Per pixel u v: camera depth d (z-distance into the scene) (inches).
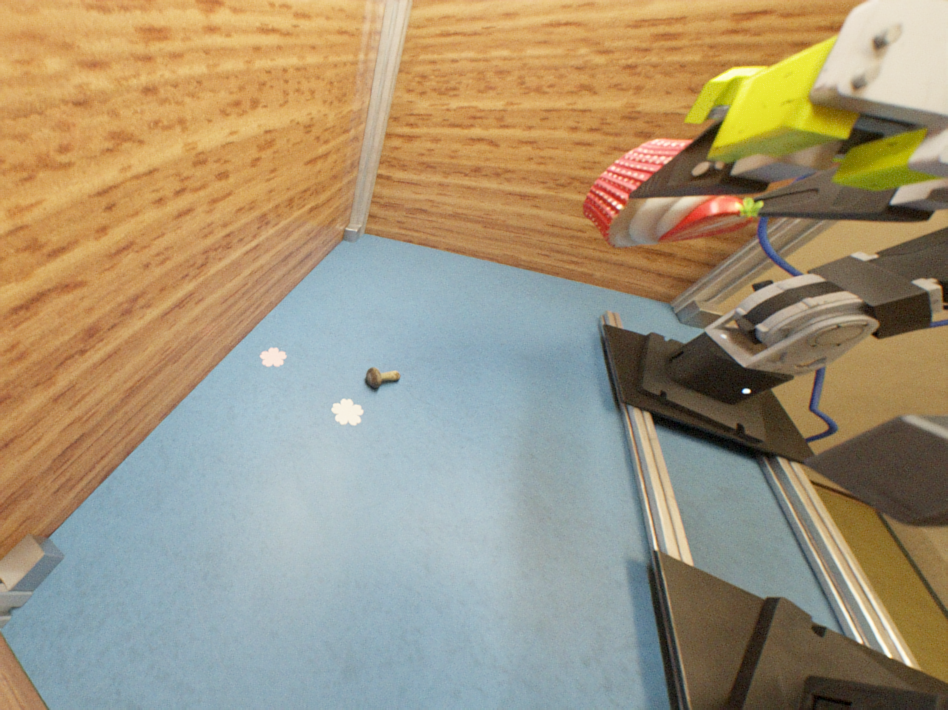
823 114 3.34
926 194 4.20
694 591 9.27
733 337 13.51
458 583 10.69
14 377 8.72
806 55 3.33
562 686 8.68
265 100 12.97
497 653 9.31
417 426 15.37
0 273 7.39
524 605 10.11
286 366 18.72
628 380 15.52
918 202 4.31
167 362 14.72
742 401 13.85
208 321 16.32
